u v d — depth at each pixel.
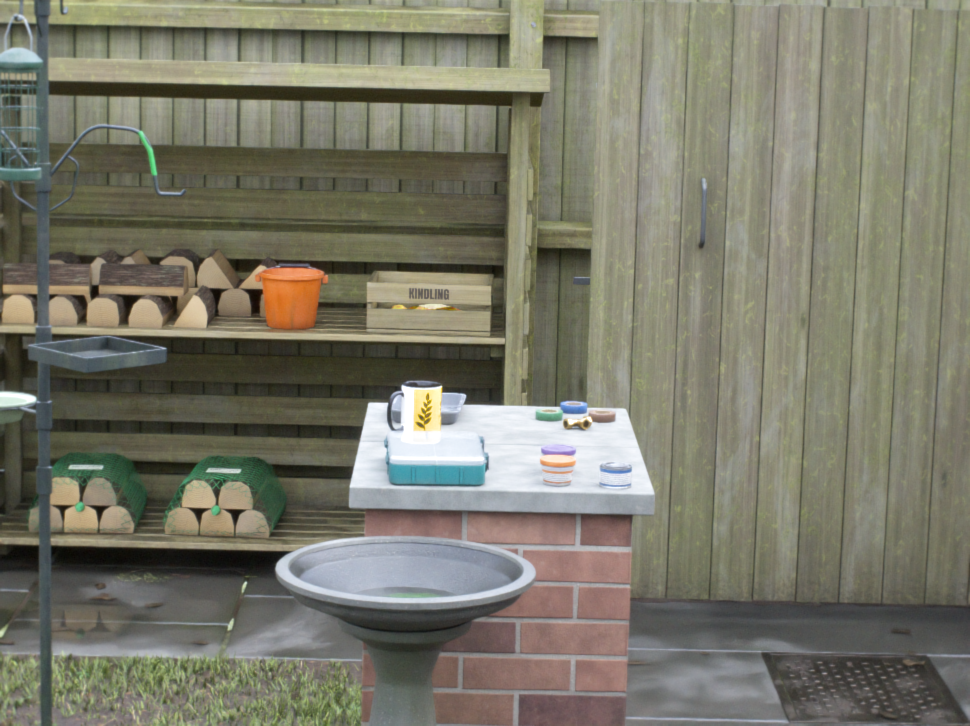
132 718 5.807
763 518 6.743
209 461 7.403
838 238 6.610
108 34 7.558
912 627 6.767
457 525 4.775
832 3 7.546
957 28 6.516
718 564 6.765
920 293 6.637
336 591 4.293
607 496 4.736
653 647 6.512
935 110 6.551
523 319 6.973
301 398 7.568
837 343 6.659
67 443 7.591
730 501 6.734
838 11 6.506
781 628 6.727
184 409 7.573
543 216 7.656
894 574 6.770
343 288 7.509
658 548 6.756
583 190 7.642
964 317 6.647
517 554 4.787
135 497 7.280
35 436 7.587
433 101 7.349
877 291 6.635
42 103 4.939
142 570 7.181
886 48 6.523
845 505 6.736
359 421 7.580
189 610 6.761
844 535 6.751
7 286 7.046
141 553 7.380
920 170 6.579
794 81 6.538
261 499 7.147
